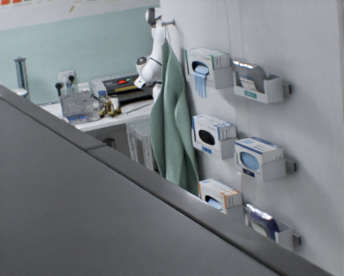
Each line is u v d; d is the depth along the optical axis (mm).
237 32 3223
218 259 421
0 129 717
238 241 439
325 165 2868
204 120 3443
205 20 3438
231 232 452
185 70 3468
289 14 2876
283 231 3097
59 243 461
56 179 570
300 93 2917
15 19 6058
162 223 475
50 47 6201
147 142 5233
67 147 643
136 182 549
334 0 2630
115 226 477
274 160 3044
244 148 3123
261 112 3185
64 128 698
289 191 3119
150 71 5250
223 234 451
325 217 2934
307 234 3065
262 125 3199
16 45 6094
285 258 413
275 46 3000
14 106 802
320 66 2775
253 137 3202
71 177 571
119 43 6416
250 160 3115
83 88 6233
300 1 2800
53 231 479
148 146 5235
